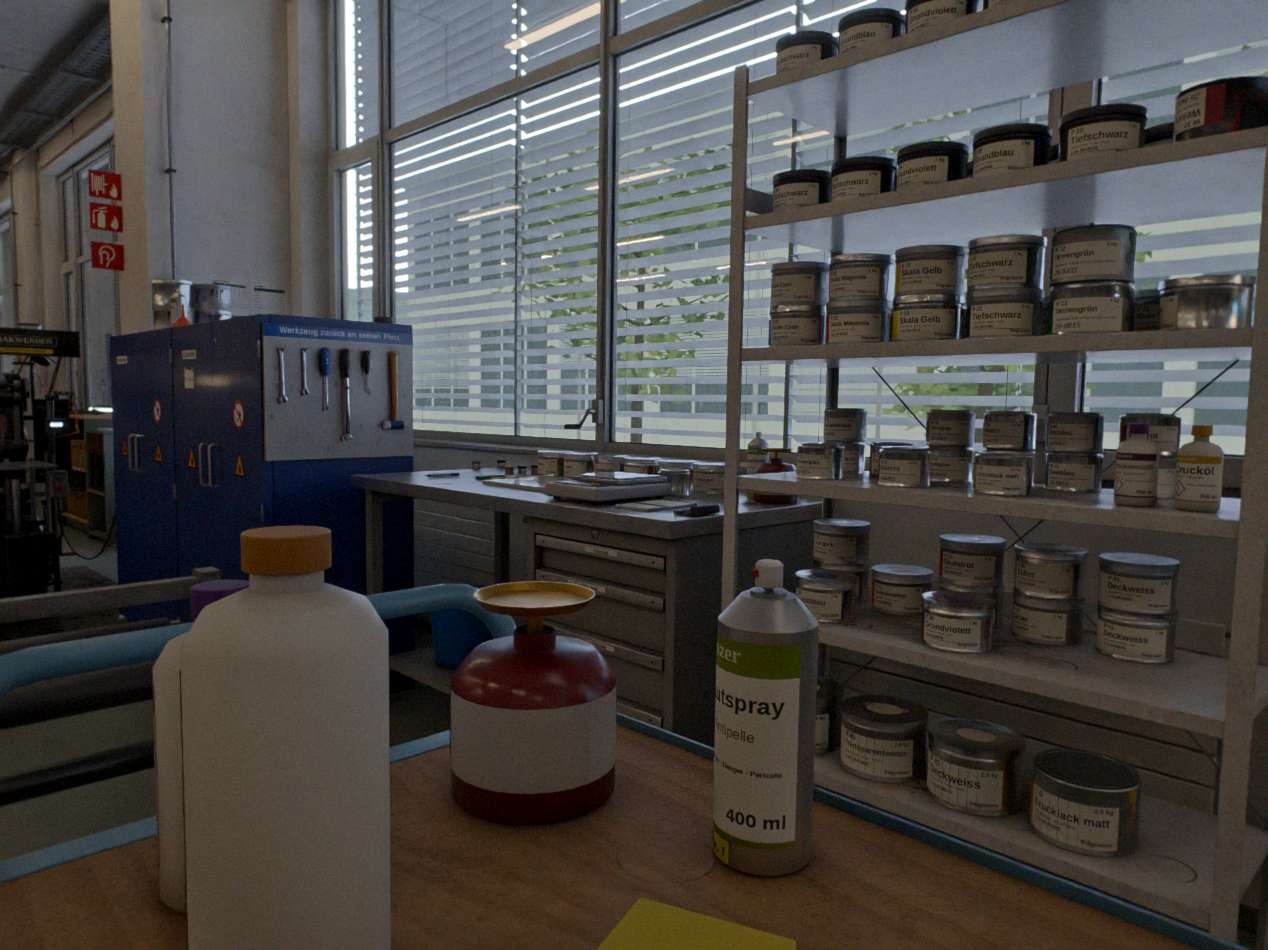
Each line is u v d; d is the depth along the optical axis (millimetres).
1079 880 1468
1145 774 2046
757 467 2529
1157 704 1378
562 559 2470
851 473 2053
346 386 3257
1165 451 1588
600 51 3591
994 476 1603
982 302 1583
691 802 660
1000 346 1519
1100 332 1454
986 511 1550
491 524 3848
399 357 3437
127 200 5027
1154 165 1348
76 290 9544
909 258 1676
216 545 3459
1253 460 1265
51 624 4501
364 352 3308
